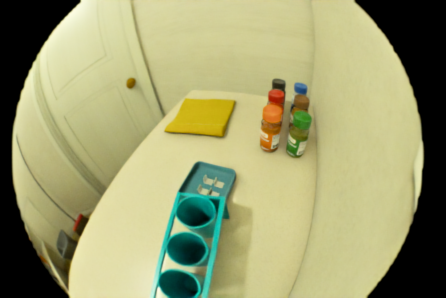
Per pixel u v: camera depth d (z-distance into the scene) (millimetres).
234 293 180
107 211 303
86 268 190
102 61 638
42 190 649
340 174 172
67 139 799
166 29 540
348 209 121
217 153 381
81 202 1128
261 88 632
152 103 889
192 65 665
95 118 850
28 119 363
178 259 179
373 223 64
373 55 60
